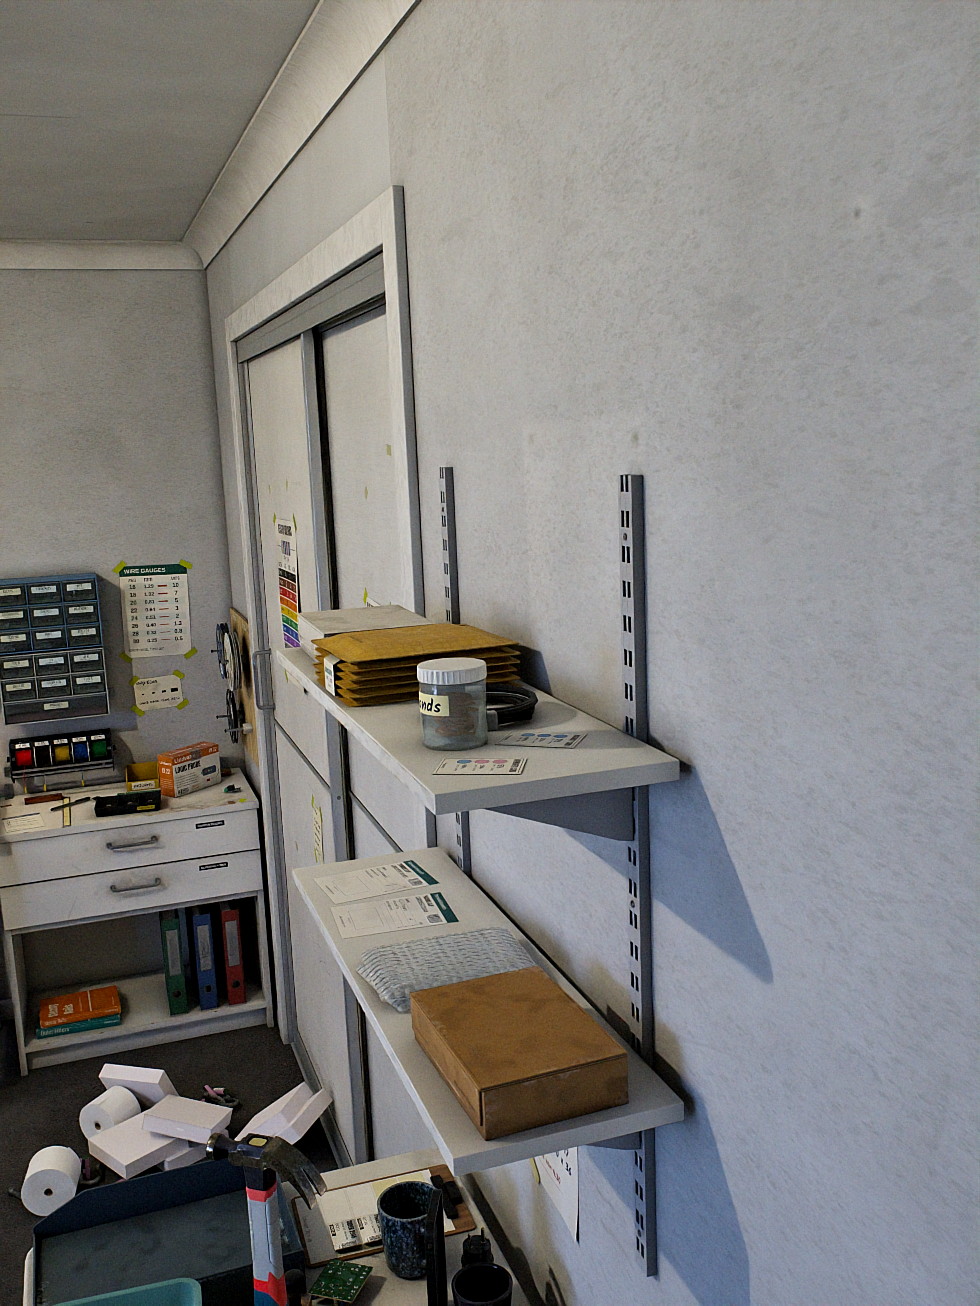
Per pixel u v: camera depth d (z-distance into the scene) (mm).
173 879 3627
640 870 1137
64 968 3966
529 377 1308
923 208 702
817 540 834
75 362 3716
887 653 773
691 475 992
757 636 919
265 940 3771
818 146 790
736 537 934
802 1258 946
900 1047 800
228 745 4059
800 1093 925
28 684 3673
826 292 797
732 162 888
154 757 3983
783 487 867
